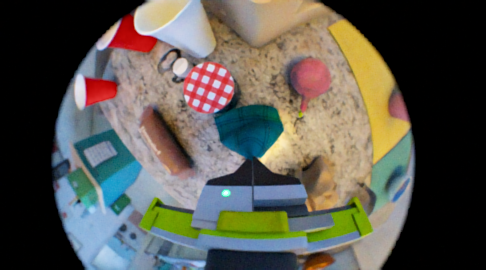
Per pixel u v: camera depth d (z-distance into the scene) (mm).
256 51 153
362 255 367
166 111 231
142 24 54
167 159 224
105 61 439
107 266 1773
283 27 101
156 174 336
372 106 139
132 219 3132
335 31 87
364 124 169
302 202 67
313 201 198
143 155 306
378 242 347
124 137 284
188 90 120
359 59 100
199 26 82
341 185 262
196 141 260
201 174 305
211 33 115
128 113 241
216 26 131
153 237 2436
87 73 561
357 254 405
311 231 50
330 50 117
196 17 66
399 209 315
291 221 54
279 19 78
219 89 117
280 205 71
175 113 232
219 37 144
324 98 172
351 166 228
